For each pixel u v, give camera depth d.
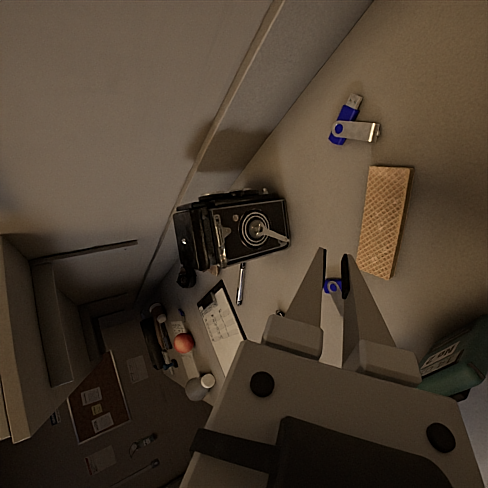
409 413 0.050
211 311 0.633
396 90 0.192
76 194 0.324
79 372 0.671
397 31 0.179
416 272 0.207
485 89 0.142
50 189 0.292
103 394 2.536
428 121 0.177
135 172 0.332
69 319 0.744
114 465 2.293
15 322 0.312
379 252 0.223
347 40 0.217
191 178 0.376
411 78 0.180
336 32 0.209
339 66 0.231
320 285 0.104
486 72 0.139
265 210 0.314
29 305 0.390
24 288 0.384
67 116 0.210
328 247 0.289
